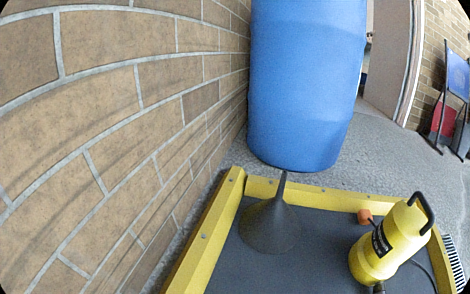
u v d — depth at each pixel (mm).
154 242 328
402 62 1037
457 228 236
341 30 356
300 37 409
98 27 134
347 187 570
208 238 376
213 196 536
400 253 187
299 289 286
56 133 121
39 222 95
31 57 68
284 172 349
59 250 115
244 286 304
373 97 1731
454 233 230
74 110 140
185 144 418
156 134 304
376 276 228
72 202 146
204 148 536
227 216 457
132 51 202
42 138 104
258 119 654
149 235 310
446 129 813
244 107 988
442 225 294
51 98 107
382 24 1227
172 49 290
